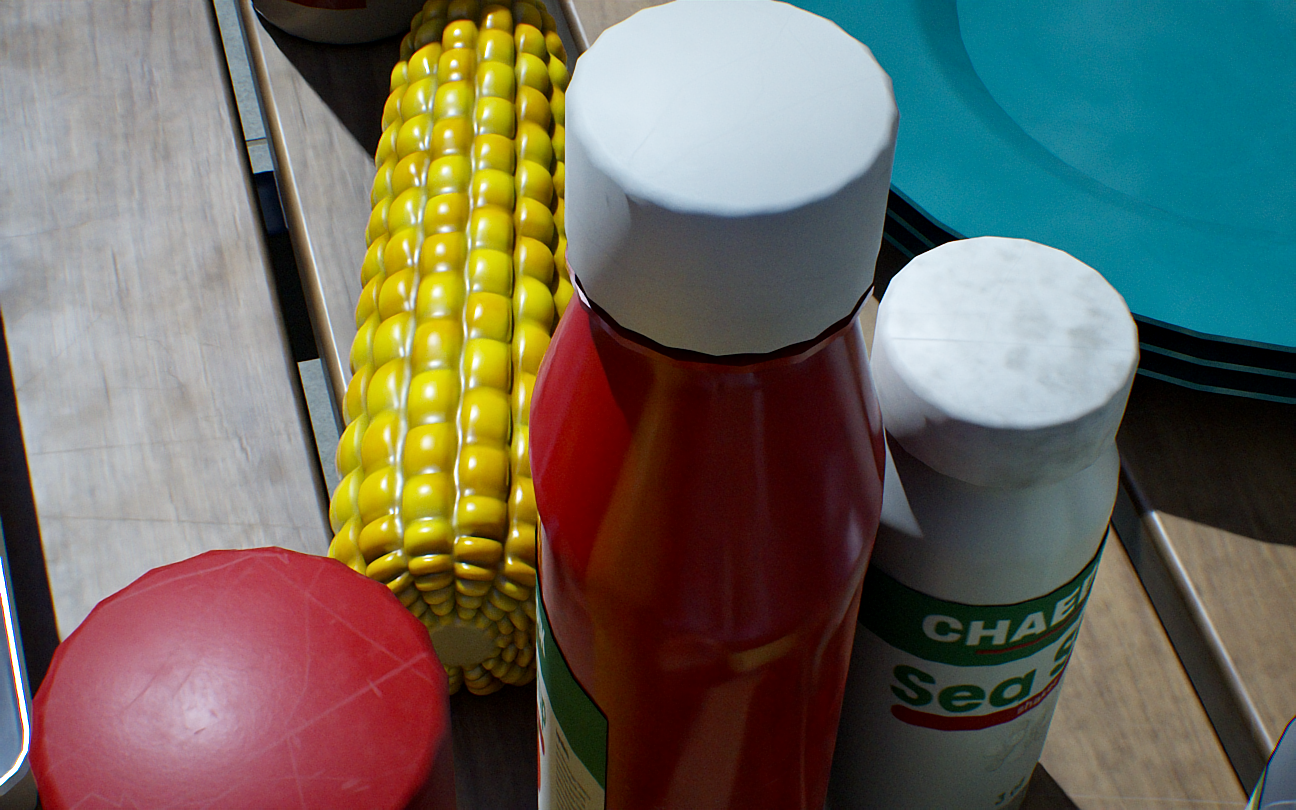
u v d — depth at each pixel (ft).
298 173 1.741
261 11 1.838
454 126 1.565
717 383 0.936
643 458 0.959
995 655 1.196
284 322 1.653
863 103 0.892
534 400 1.043
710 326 0.898
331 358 1.631
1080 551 1.156
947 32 1.751
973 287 1.124
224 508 1.535
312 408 4.661
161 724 0.701
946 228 1.562
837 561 0.993
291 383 1.609
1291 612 1.510
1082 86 1.734
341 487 1.396
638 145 0.872
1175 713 1.456
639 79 0.896
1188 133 1.705
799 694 1.029
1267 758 1.445
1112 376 1.089
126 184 1.728
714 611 0.976
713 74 0.900
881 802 1.321
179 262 1.678
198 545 1.514
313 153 1.756
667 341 0.910
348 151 1.758
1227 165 1.685
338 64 1.822
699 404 0.940
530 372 1.433
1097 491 1.147
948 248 1.140
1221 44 1.774
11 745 1.377
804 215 0.860
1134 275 1.553
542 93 1.632
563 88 1.663
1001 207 1.591
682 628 0.982
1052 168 1.642
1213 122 1.715
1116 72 1.746
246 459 1.562
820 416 0.961
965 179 1.608
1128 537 1.595
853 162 0.870
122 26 1.844
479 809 1.394
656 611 0.983
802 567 0.979
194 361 1.617
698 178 0.862
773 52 0.909
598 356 0.961
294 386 1.610
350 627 0.726
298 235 1.710
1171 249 1.580
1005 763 1.295
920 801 1.308
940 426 1.085
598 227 0.893
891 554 1.161
